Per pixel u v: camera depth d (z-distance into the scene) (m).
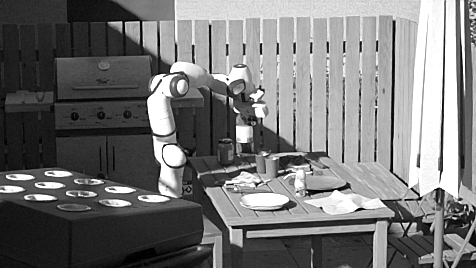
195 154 7.946
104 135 7.824
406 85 8.455
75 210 4.139
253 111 6.166
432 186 4.964
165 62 8.489
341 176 6.116
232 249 5.369
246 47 8.553
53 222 4.061
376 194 7.799
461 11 4.870
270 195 5.638
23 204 4.202
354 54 8.678
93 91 7.548
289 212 5.495
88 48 8.410
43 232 4.101
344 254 7.345
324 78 8.679
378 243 5.483
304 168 6.292
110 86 7.498
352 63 8.688
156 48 8.460
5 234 4.255
